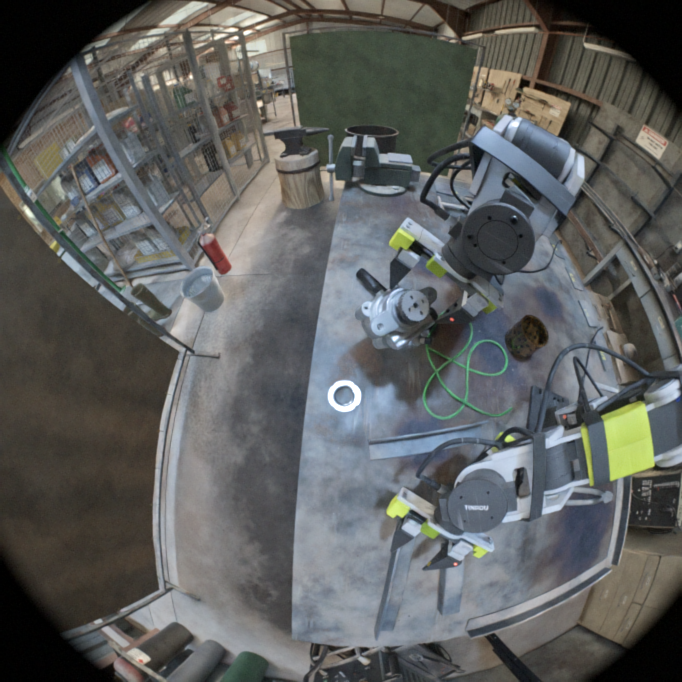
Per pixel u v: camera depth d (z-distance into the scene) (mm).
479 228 140
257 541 970
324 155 2003
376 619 249
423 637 219
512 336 442
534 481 154
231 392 1317
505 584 258
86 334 572
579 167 86
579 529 280
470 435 392
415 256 257
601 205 1130
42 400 338
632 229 935
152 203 1038
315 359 459
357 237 600
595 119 762
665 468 479
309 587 283
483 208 128
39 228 1082
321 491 362
